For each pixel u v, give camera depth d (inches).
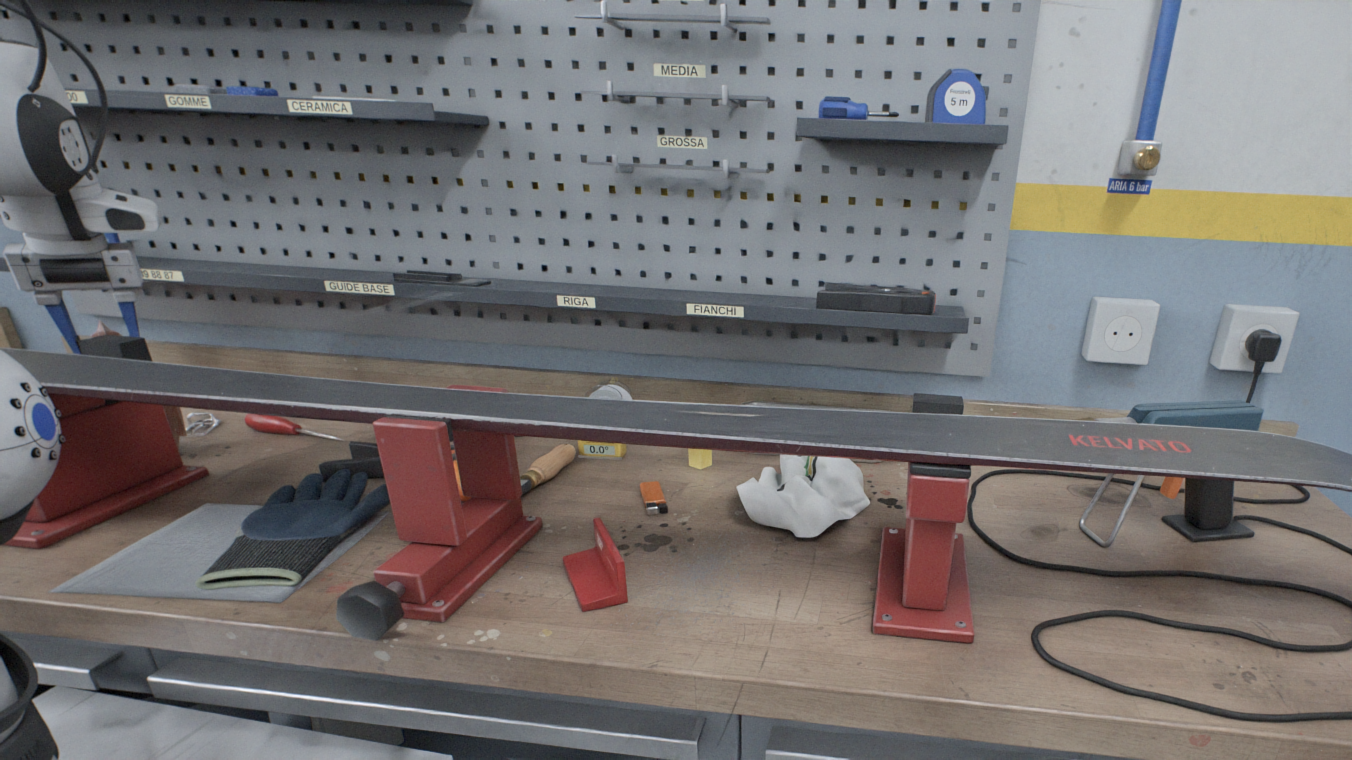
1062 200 40.23
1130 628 27.55
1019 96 37.92
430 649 25.17
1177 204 39.66
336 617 24.35
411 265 45.40
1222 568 32.00
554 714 27.38
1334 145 37.72
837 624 27.08
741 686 24.24
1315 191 38.66
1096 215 40.34
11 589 27.02
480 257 44.68
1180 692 24.27
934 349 43.73
